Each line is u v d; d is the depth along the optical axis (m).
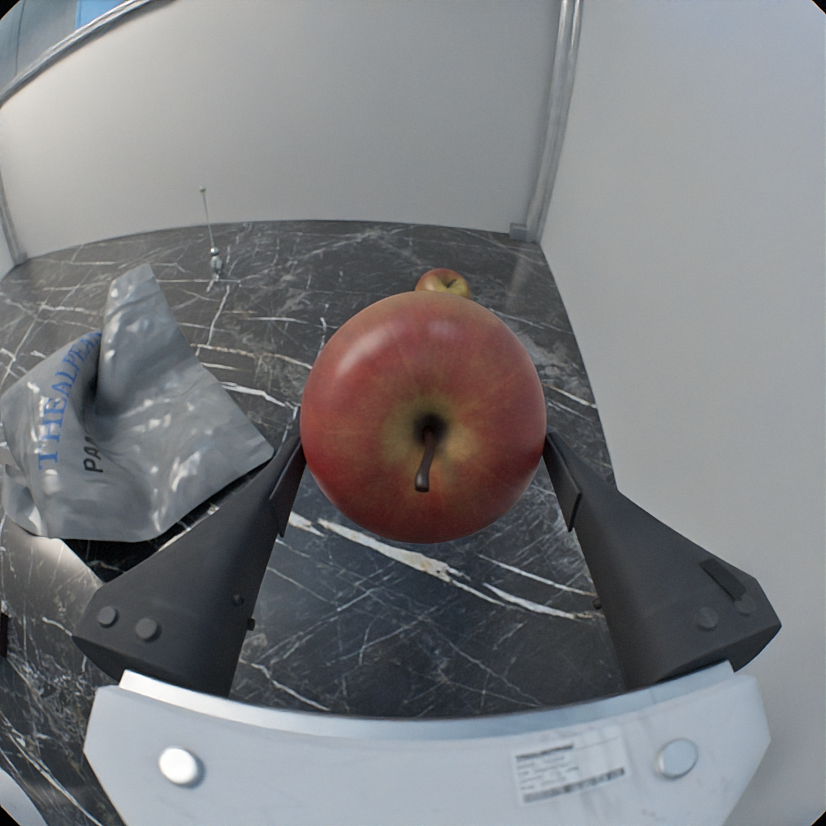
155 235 0.743
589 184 0.477
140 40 0.396
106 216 0.714
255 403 0.434
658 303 0.324
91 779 0.143
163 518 0.322
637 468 0.350
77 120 0.499
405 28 0.460
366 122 0.605
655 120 0.281
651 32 0.228
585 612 0.303
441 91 0.553
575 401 0.464
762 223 0.172
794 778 0.056
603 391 0.444
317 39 0.473
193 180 0.677
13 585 0.245
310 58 0.502
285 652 0.271
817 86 0.071
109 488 0.293
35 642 0.216
